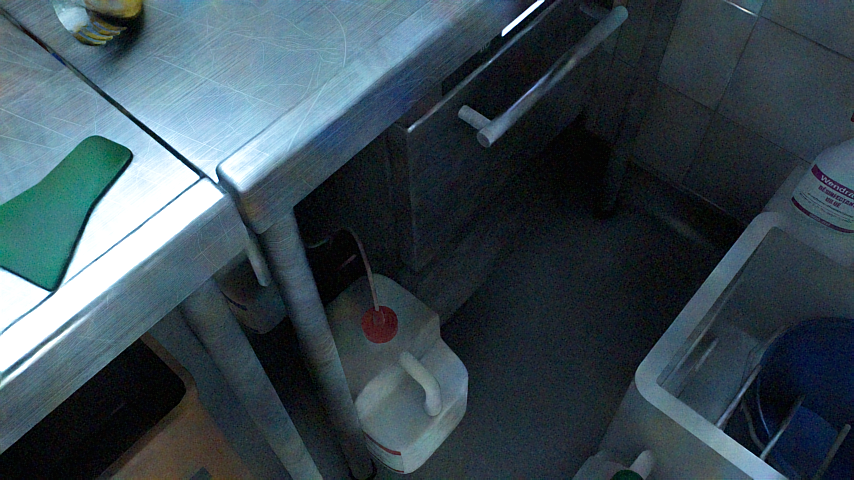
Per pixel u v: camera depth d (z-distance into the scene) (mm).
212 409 1307
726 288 1094
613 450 1123
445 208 1053
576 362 1341
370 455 1257
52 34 567
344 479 1236
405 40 529
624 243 1476
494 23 593
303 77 536
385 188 981
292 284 657
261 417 770
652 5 1170
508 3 592
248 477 997
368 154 947
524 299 1412
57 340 411
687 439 964
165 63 547
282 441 844
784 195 1141
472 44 584
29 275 446
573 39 1063
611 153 1371
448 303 1314
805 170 1166
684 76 1220
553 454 1251
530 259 1460
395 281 1199
